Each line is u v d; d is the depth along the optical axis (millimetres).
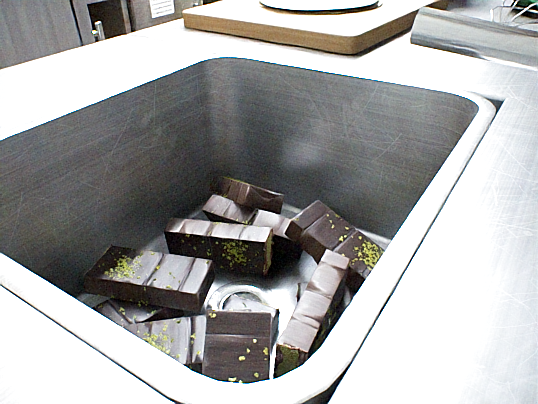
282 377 154
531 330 169
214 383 153
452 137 393
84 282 393
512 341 165
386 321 174
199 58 478
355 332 169
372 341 167
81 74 445
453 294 185
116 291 390
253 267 442
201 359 316
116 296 393
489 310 178
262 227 435
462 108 375
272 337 379
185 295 375
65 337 172
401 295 186
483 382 151
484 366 157
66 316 180
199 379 154
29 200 356
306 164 502
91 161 395
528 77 405
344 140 460
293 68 453
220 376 291
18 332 174
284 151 511
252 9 595
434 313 177
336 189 495
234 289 431
